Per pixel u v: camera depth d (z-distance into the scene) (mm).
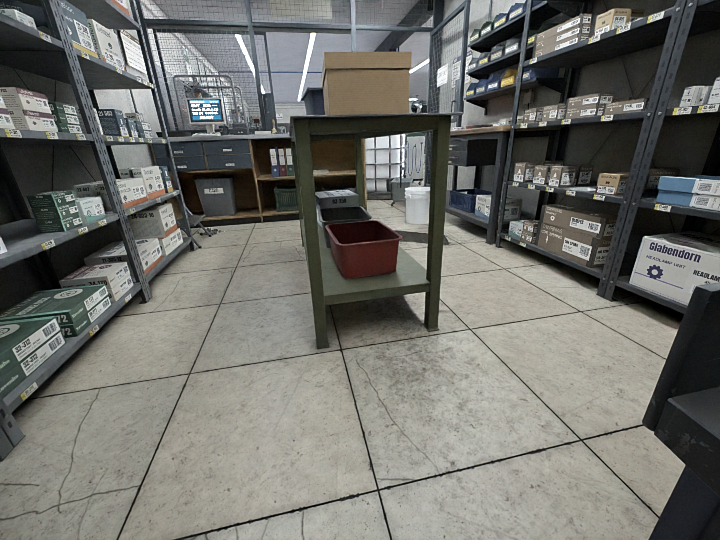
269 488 799
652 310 1535
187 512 753
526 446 882
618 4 1864
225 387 1146
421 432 937
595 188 1820
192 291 1943
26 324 1140
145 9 3502
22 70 1672
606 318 1483
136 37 3179
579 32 1679
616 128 1954
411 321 1522
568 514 719
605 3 1922
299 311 1656
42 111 1236
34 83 1797
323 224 1808
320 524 719
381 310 1634
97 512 761
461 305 1652
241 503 768
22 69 1654
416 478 809
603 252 1727
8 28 1127
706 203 1236
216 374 1214
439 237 1285
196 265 2383
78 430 990
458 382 1126
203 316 1644
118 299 1595
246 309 1698
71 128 1391
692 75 1566
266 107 3781
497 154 2373
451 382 1127
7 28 1126
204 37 5021
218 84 7101
